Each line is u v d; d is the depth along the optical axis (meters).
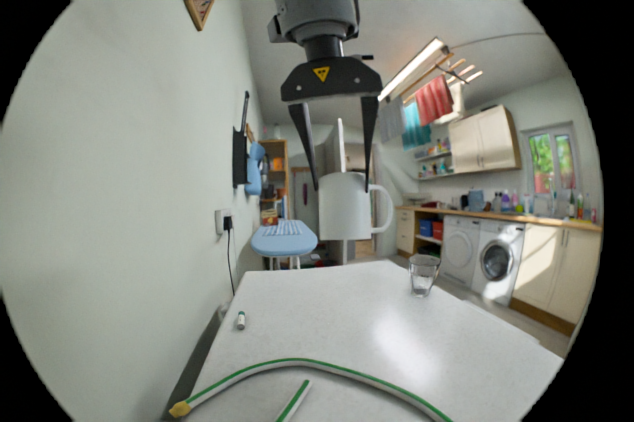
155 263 0.275
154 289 0.256
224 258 0.713
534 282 0.574
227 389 0.159
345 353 0.233
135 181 0.230
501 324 0.157
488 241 1.256
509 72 0.596
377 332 0.272
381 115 1.801
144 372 0.151
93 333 0.094
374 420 0.102
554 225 0.423
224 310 0.407
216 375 0.181
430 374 0.144
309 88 0.205
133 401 0.090
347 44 1.090
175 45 0.255
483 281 1.252
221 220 0.639
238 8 0.626
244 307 0.385
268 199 2.028
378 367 0.190
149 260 0.258
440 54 0.913
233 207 0.916
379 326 0.288
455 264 1.700
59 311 0.055
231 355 0.229
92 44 0.058
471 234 1.513
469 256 1.493
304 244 0.871
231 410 0.125
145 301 0.223
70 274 0.089
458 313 0.252
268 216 1.526
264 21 0.839
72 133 0.089
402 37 0.876
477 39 0.517
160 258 0.293
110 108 0.146
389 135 1.735
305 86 0.205
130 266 0.205
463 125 1.644
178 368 0.245
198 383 0.159
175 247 0.356
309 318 0.343
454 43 0.707
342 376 0.186
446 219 1.939
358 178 0.260
